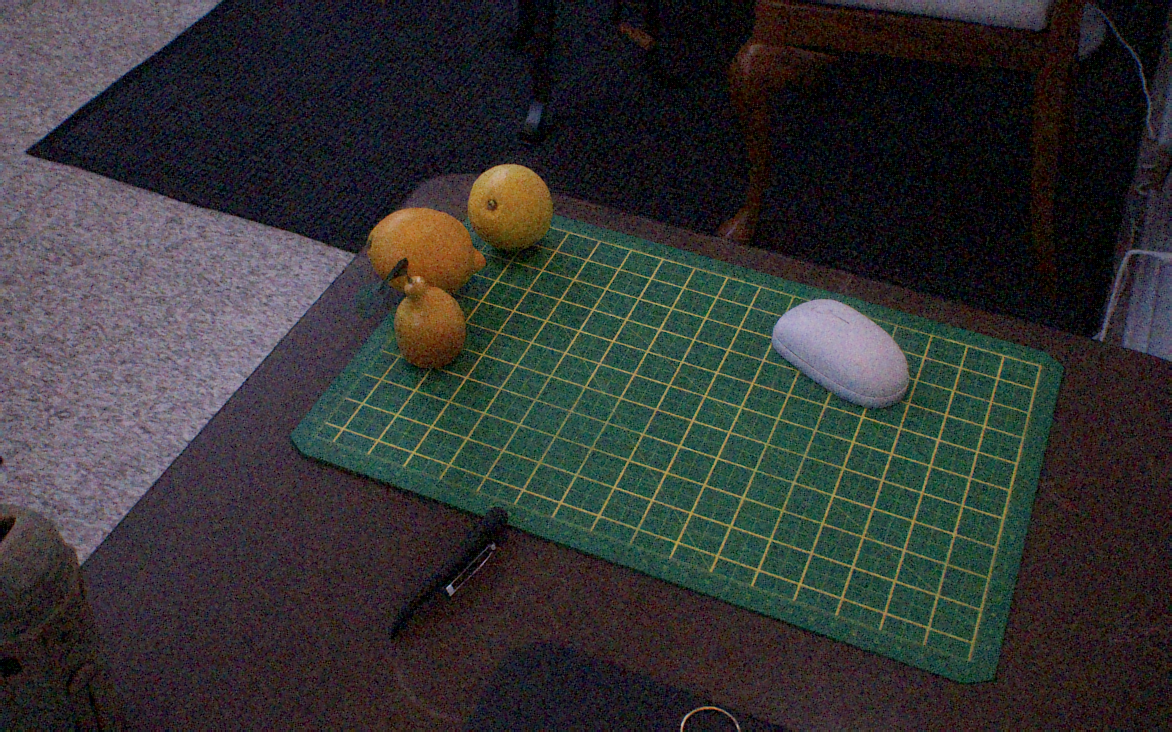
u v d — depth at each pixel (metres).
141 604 0.806
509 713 0.753
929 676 0.787
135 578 0.820
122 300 2.187
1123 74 2.819
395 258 0.974
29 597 0.637
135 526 0.850
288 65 2.722
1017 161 2.566
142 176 2.427
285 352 0.973
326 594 0.816
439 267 0.980
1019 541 0.863
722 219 2.397
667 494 0.881
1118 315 2.252
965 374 0.977
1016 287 2.287
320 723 0.751
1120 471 0.913
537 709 0.756
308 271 2.258
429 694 0.767
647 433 0.921
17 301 2.176
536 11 2.459
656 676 0.781
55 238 2.298
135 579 0.820
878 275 2.297
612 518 0.865
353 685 0.770
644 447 0.912
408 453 0.900
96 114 2.567
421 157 2.503
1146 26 2.974
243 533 0.849
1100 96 2.751
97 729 0.704
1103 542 0.867
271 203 2.382
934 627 0.811
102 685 0.697
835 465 0.906
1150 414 0.955
